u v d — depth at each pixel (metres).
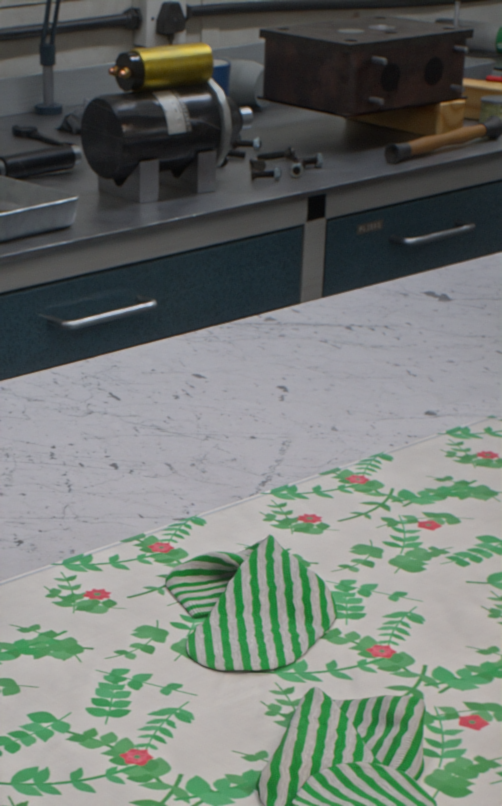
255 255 2.230
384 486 1.311
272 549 1.152
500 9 3.354
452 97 2.485
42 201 2.088
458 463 1.352
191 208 2.132
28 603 1.135
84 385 1.524
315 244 2.295
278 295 2.286
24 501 1.291
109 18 2.739
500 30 3.137
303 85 2.430
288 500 1.287
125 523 1.253
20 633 1.096
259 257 2.237
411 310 1.722
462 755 0.961
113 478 1.331
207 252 2.174
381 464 1.351
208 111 2.162
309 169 2.324
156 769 0.950
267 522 1.251
